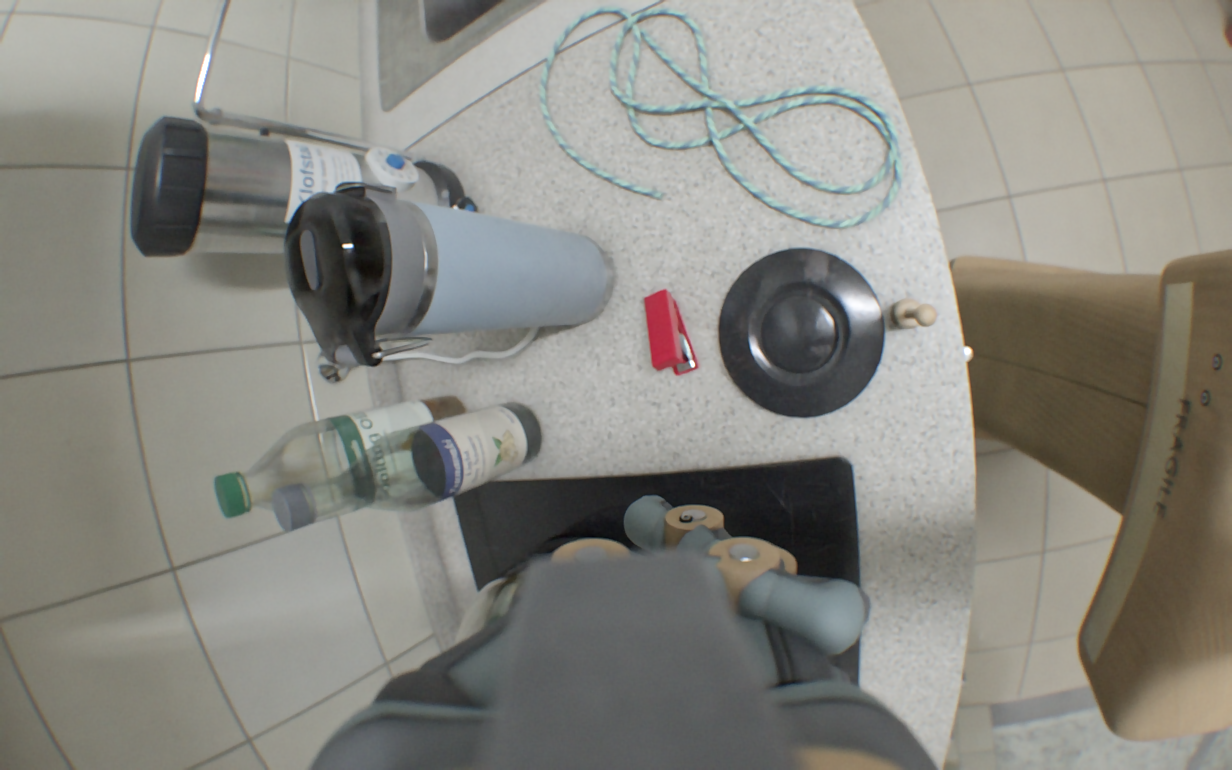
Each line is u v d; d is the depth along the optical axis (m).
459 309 0.266
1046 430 0.354
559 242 0.343
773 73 0.315
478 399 0.510
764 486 0.353
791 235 0.329
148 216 0.236
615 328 0.415
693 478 0.384
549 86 0.420
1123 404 0.225
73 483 0.251
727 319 0.351
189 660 0.301
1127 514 0.170
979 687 0.896
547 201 0.436
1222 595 0.068
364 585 0.494
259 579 0.391
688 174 0.364
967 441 0.275
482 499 0.515
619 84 0.383
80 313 0.275
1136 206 0.605
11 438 0.204
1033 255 0.796
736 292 0.345
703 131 0.352
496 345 0.488
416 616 0.544
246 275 0.434
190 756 0.260
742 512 0.364
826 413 0.321
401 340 0.278
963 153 0.853
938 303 0.279
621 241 0.402
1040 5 0.627
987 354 0.530
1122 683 0.116
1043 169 0.744
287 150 0.323
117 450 0.295
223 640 0.338
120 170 0.306
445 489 0.359
